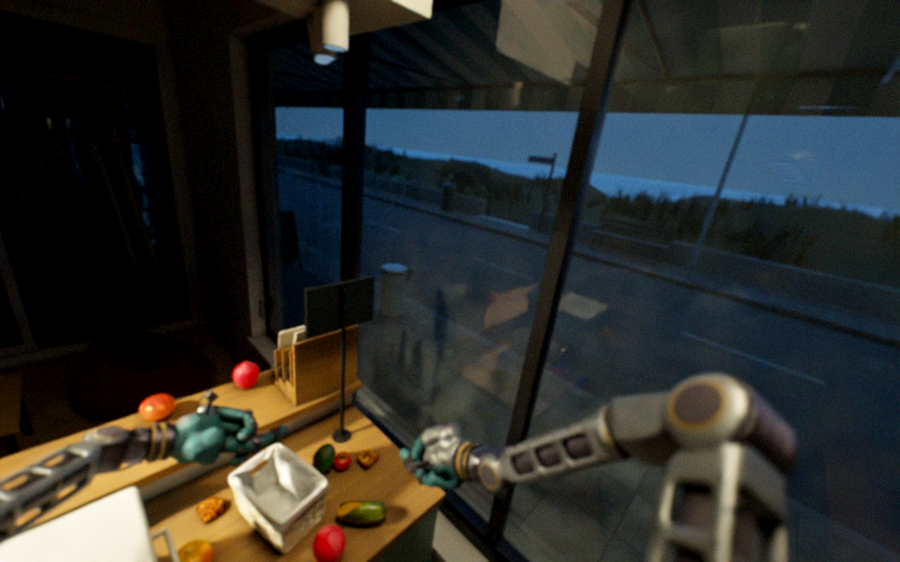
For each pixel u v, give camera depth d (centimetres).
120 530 72.7
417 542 116.2
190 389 260.5
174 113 298.4
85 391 232.1
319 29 101.3
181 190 318.3
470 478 80.3
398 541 106.9
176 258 344.7
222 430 87.3
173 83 292.1
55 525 72.2
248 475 102.6
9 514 55.9
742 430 39.6
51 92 798.1
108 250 535.4
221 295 314.7
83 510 75.5
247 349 287.8
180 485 109.3
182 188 318.4
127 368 263.5
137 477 94.3
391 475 121.1
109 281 323.3
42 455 97.1
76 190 281.4
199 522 99.8
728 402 41.8
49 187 269.4
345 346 121.4
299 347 118.8
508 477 70.4
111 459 73.8
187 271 341.6
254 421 93.4
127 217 321.6
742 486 37.0
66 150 272.1
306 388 126.2
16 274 372.9
